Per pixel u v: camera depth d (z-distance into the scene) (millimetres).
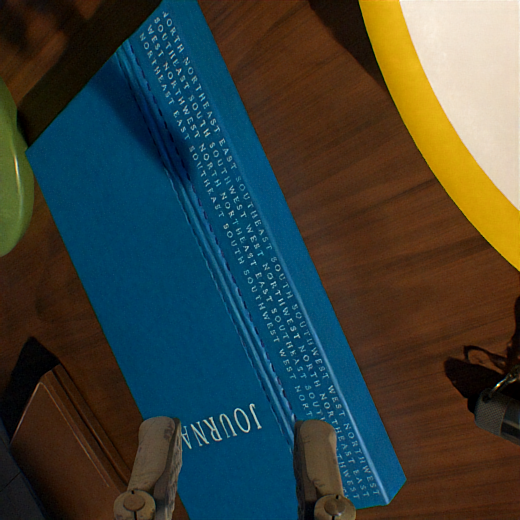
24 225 478
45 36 418
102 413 502
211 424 400
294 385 352
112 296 420
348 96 307
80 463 507
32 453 549
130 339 422
